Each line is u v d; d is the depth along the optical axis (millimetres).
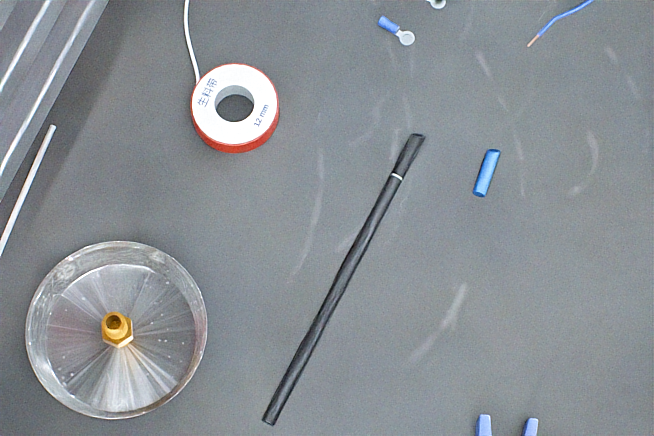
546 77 989
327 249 953
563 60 993
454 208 962
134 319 930
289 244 954
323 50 994
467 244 955
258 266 950
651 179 969
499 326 939
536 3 1005
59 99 983
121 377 920
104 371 921
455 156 973
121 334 901
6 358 931
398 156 972
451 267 950
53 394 896
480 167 970
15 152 871
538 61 993
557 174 969
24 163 969
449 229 958
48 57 883
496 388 927
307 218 959
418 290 946
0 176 864
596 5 1005
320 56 993
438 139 976
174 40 996
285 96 984
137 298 934
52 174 967
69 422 920
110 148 973
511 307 943
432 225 959
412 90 986
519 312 942
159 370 921
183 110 981
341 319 940
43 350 921
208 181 967
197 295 915
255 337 936
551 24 999
